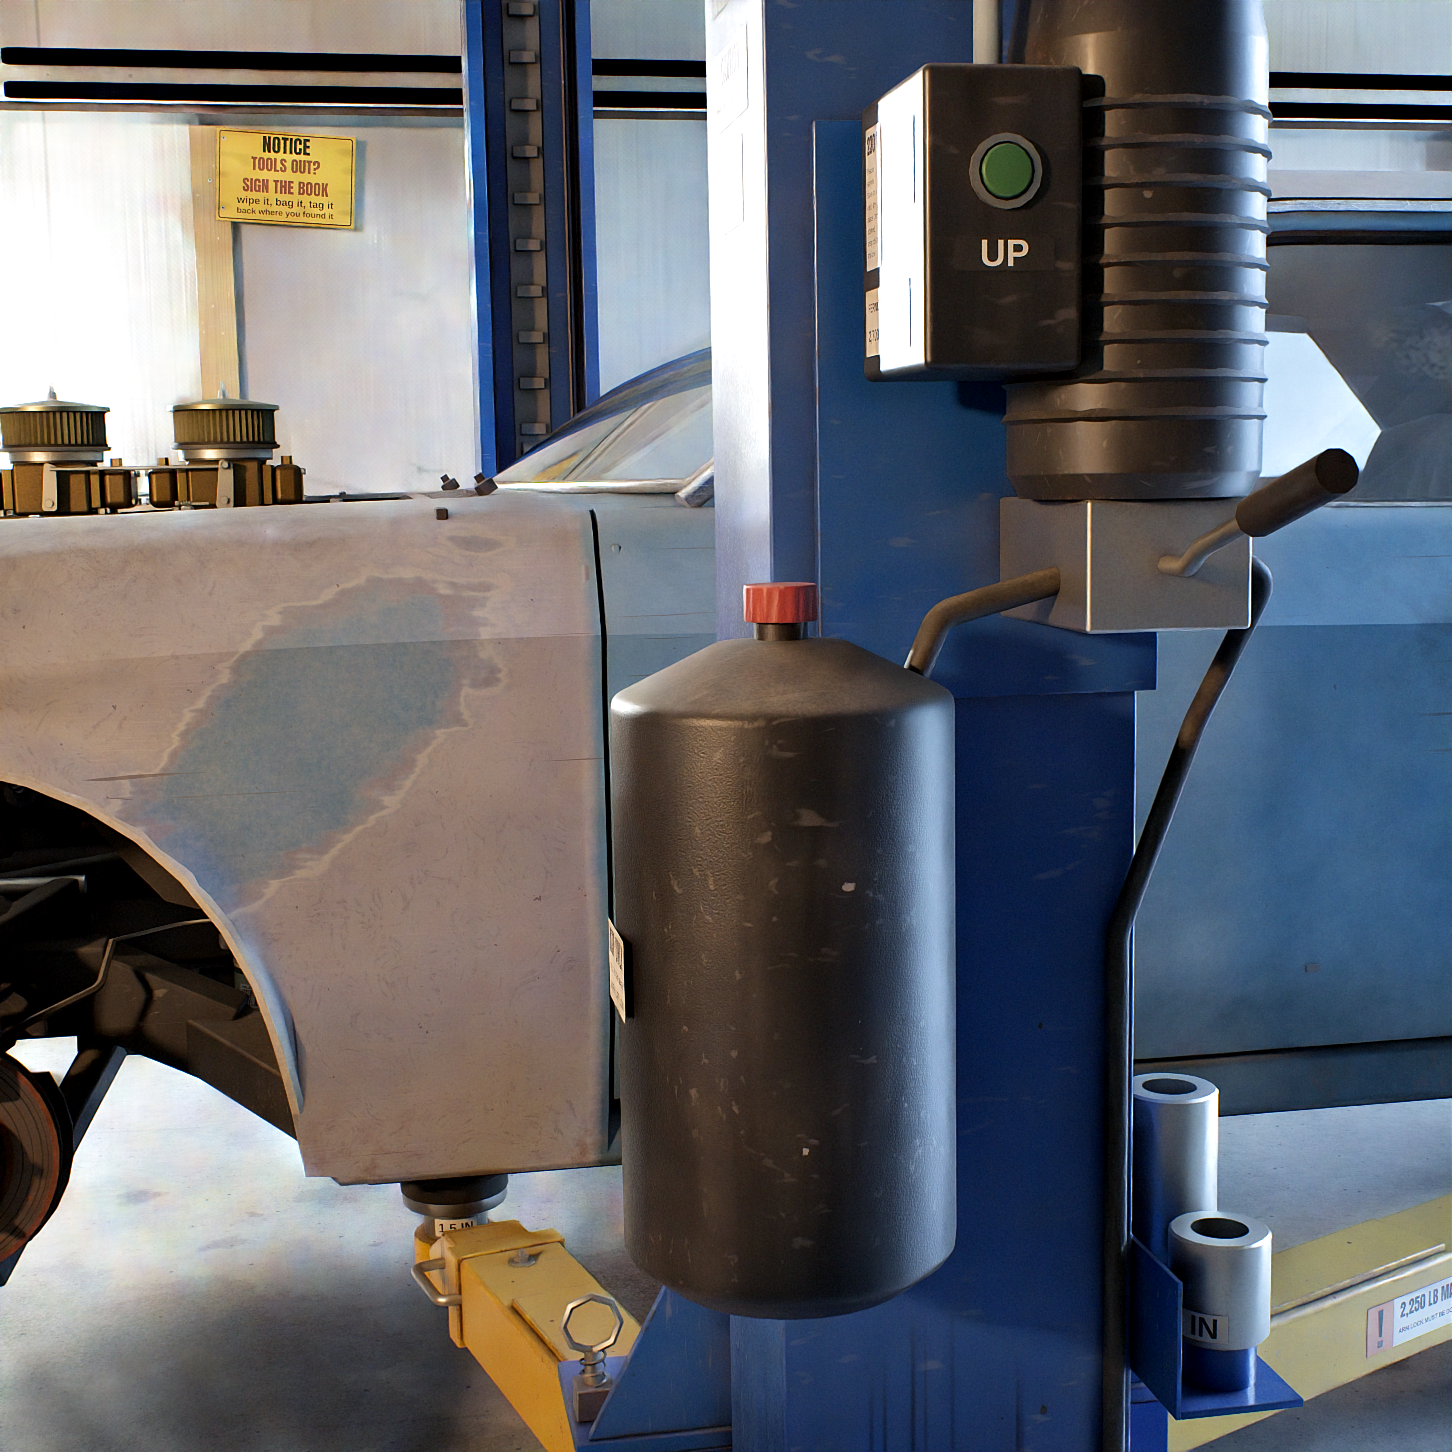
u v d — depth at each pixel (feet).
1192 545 3.772
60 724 6.327
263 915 6.514
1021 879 4.592
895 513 4.391
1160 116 3.753
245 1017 8.126
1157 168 3.765
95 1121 13.285
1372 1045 7.595
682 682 3.845
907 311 3.828
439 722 6.565
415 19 16.223
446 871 6.614
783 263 4.317
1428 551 7.259
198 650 6.365
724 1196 3.819
